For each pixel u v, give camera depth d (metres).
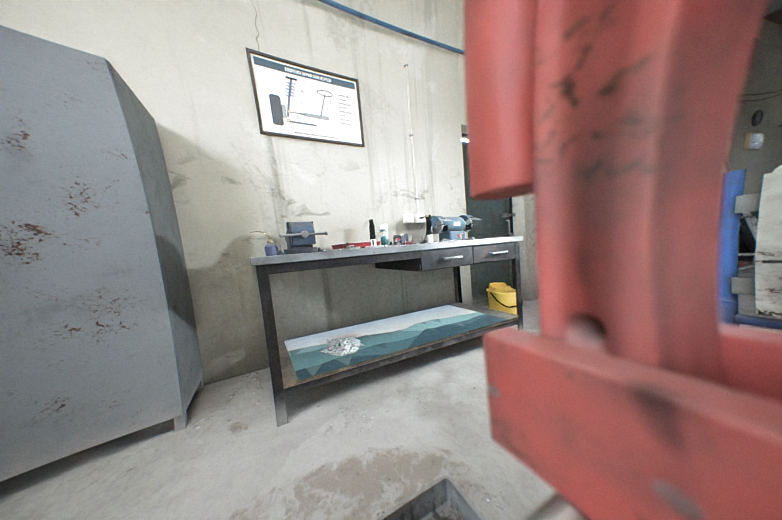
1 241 1.001
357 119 2.020
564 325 0.185
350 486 0.865
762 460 0.107
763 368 0.177
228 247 1.673
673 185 0.149
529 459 0.187
